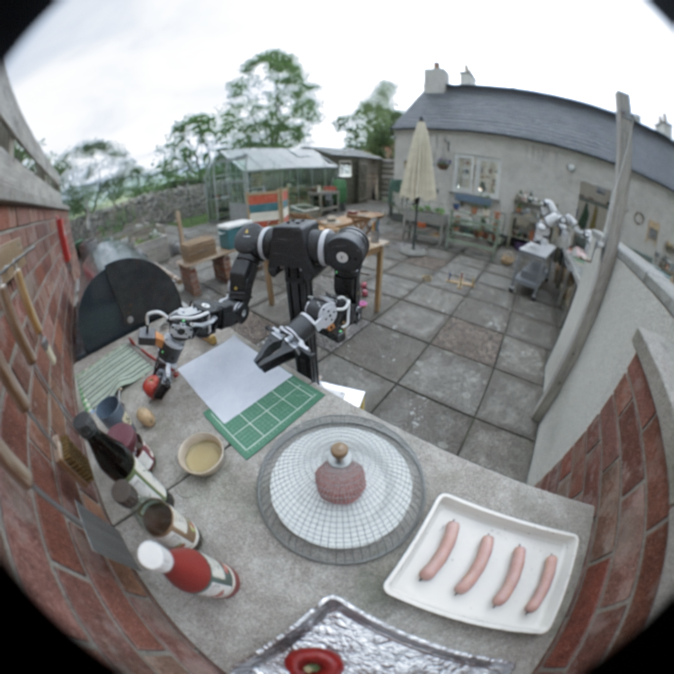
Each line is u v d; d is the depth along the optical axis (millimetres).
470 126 5008
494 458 1293
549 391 1364
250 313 2735
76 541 114
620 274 807
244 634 154
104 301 700
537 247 2911
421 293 3200
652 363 283
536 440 1351
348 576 270
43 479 136
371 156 10773
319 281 3467
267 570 267
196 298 3040
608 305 905
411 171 3812
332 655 119
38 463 146
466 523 335
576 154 3771
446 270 3929
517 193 5100
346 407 588
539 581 198
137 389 573
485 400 1707
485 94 5518
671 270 2949
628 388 377
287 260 723
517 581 203
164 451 432
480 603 197
